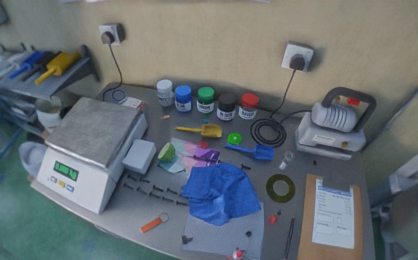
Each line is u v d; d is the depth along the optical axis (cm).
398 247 90.4
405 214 43.2
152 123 72.6
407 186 52.0
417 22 35.6
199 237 47.2
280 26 53.0
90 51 79.3
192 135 69.4
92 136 55.0
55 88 65.5
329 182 56.0
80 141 53.6
